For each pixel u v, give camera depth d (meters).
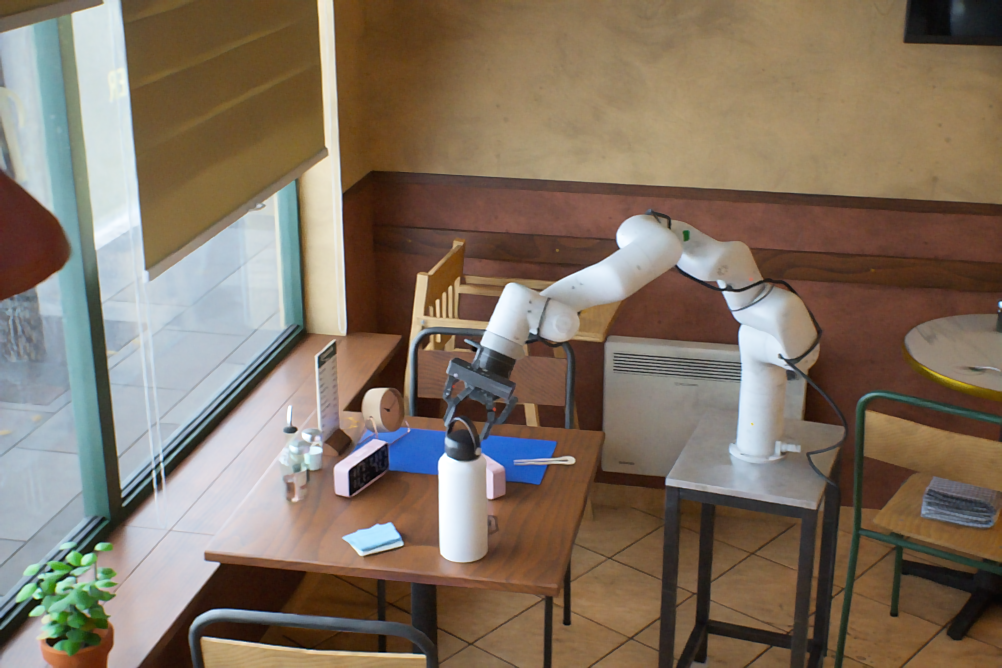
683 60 4.003
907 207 4.002
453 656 3.723
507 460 3.119
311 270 4.134
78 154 2.803
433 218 4.320
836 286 4.127
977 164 3.929
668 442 4.303
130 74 2.791
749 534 4.343
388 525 2.808
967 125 3.900
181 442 3.417
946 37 3.762
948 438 3.194
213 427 3.569
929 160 3.953
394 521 2.857
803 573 2.942
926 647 3.763
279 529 2.826
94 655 2.456
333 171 4.016
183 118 3.040
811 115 3.979
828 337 4.184
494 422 2.650
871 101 3.932
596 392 4.400
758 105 4.001
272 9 3.498
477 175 4.246
